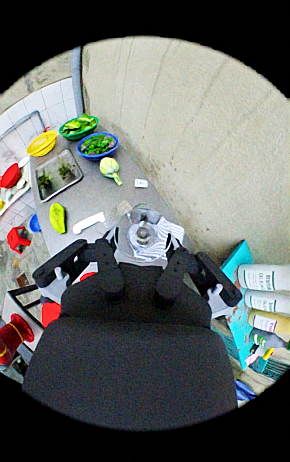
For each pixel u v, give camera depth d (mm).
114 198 530
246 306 245
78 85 357
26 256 999
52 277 58
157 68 105
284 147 66
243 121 111
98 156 488
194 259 100
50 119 619
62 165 479
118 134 579
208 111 159
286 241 151
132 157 623
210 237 442
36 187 448
